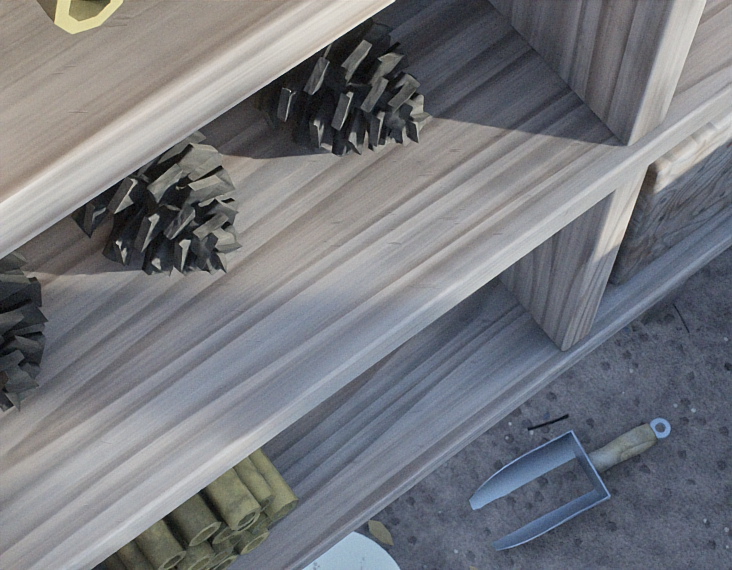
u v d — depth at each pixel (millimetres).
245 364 444
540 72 484
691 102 478
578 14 443
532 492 1276
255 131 478
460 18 494
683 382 1315
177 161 434
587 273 569
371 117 451
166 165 460
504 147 473
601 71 453
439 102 480
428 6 496
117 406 439
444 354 656
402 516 1270
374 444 639
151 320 451
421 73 485
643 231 611
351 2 268
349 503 629
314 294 453
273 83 458
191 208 423
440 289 452
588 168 469
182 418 437
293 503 589
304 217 464
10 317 413
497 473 1263
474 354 656
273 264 457
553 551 1254
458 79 484
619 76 444
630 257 635
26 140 249
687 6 401
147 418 437
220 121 480
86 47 257
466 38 491
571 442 1279
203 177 439
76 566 423
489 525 1265
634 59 430
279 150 474
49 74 255
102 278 457
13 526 425
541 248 595
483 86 483
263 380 441
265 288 454
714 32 489
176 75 254
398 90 449
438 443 639
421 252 458
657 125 472
